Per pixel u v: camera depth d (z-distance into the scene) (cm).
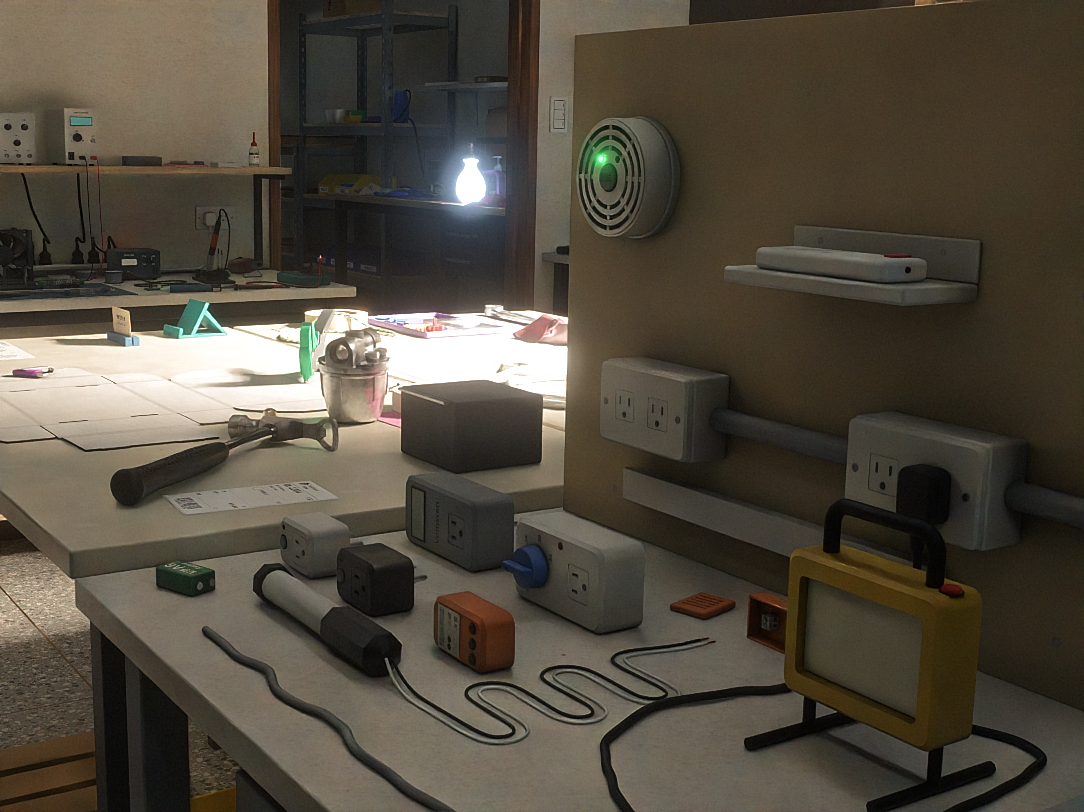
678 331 124.4
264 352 228.5
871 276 96.2
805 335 111.4
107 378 199.0
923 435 96.2
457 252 521.5
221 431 166.1
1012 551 96.4
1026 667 96.2
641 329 128.8
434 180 629.1
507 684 95.1
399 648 96.3
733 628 107.6
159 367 211.4
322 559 117.0
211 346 233.9
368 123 630.9
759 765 83.7
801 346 111.8
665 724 89.4
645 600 113.9
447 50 638.4
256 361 219.1
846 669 83.8
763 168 113.8
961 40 96.5
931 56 98.8
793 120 110.6
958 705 78.8
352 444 160.6
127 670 116.0
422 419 151.9
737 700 93.5
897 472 98.3
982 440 94.0
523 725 88.4
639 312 128.8
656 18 491.6
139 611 108.5
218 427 168.4
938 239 99.1
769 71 112.3
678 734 87.9
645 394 121.3
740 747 86.2
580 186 128.9
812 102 108.7
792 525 111.7
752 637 105.1
